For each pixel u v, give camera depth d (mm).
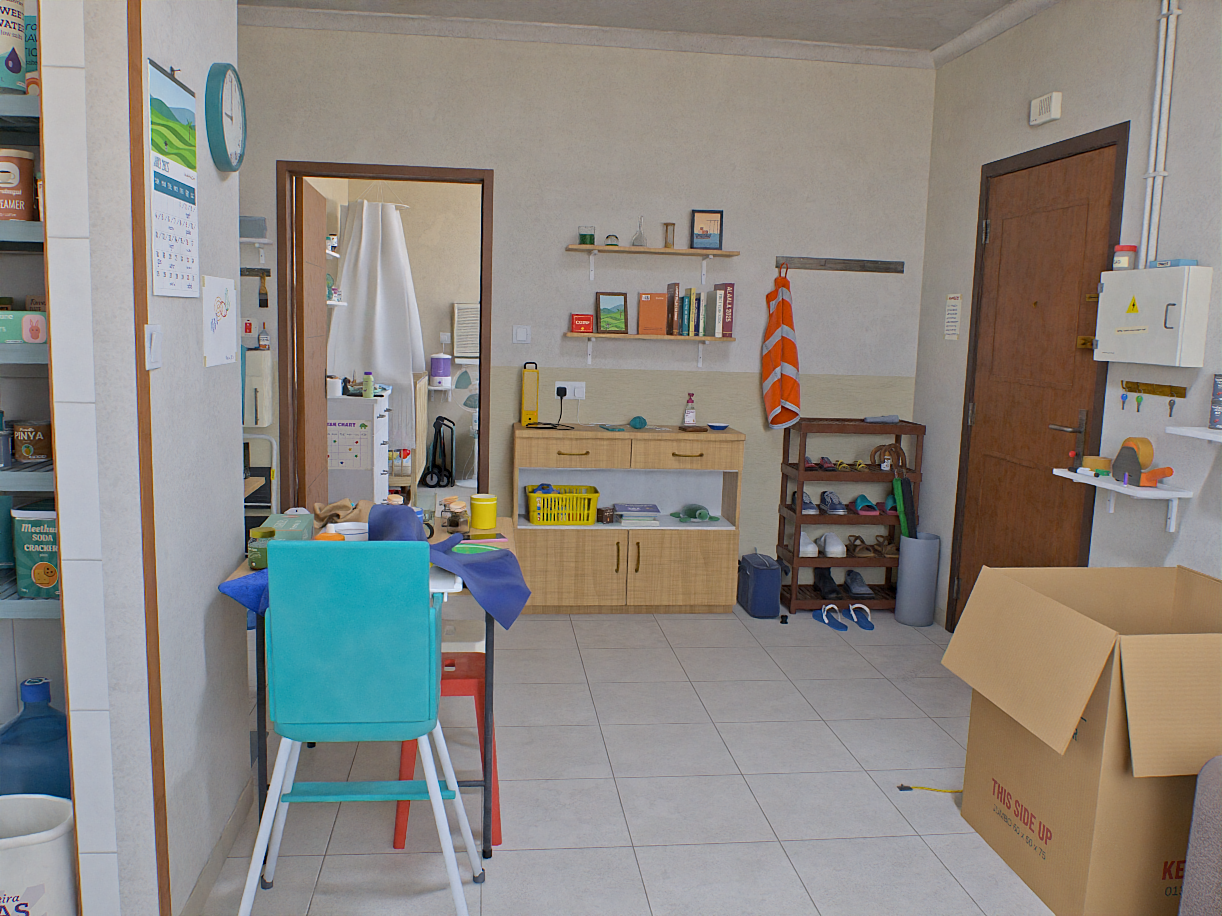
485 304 4676
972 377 4386
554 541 4545
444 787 2318
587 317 4619
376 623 1926
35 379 2408
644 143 4663
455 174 4575
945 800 2911
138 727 1910
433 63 4501
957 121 4550
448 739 3238
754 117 4706
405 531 2374
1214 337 2904
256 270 4535
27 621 2489
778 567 4682
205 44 2214
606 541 4574
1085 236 3553
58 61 1725
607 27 4505
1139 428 3245
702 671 3952
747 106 4694
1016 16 3985
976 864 2559
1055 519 3730
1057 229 3737
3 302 2271
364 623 1923
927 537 4727
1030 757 2463
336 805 2773
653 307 4662
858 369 4943
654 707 3566
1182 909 1887
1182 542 3031
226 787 2498
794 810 2829
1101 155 3464
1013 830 2535
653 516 4662
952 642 2725
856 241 4849
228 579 2346
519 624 4489
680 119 4667
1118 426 3355
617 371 4803
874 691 3785
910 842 2665
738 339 4850
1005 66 4121
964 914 2335
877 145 4794
